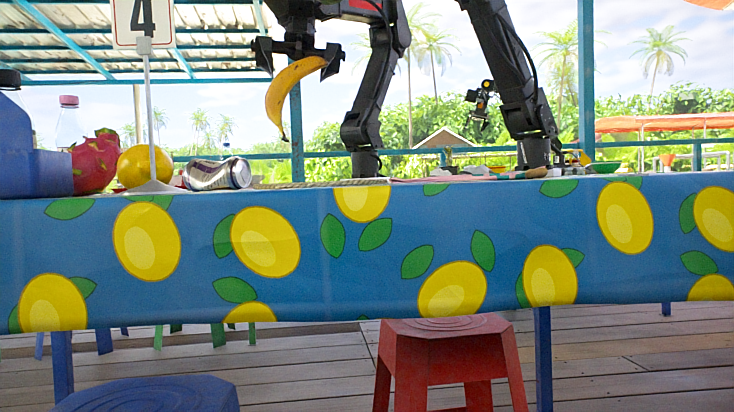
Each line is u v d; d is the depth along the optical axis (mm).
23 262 497
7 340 2727
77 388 2009
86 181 761
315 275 528
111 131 809
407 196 541
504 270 549
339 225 532
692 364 2002
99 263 503
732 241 577
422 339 968
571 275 561
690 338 2317
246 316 524
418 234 539
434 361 959
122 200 512
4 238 497
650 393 1762
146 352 2411
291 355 2278
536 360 1294
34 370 2239
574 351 2199
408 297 535
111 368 2216
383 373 1184
